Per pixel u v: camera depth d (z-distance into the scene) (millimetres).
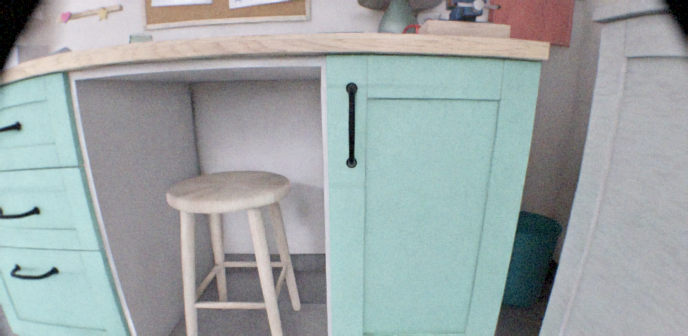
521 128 580
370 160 607
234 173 884
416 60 541
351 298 701
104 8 842
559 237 1181
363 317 728
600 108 463
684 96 317
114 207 696
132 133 756
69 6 946
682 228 332
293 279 995
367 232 657
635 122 403
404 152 602
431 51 518
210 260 1228
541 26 931
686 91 312
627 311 417
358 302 705
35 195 625
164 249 909
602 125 461
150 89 823
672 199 347
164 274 906
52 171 599
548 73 1046
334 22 996
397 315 726
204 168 1153
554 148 1134
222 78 882
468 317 721
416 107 575
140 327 781
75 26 972
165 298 907
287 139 1120
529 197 1197
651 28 345
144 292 806
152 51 512
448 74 549
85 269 677
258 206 695
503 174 609
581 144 1049
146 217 822
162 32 995
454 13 563
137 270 780
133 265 764
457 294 709
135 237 775
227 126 1104
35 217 642
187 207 662
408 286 701
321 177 1167
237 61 556
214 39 509
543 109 1087
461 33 544
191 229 730
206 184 776
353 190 618
